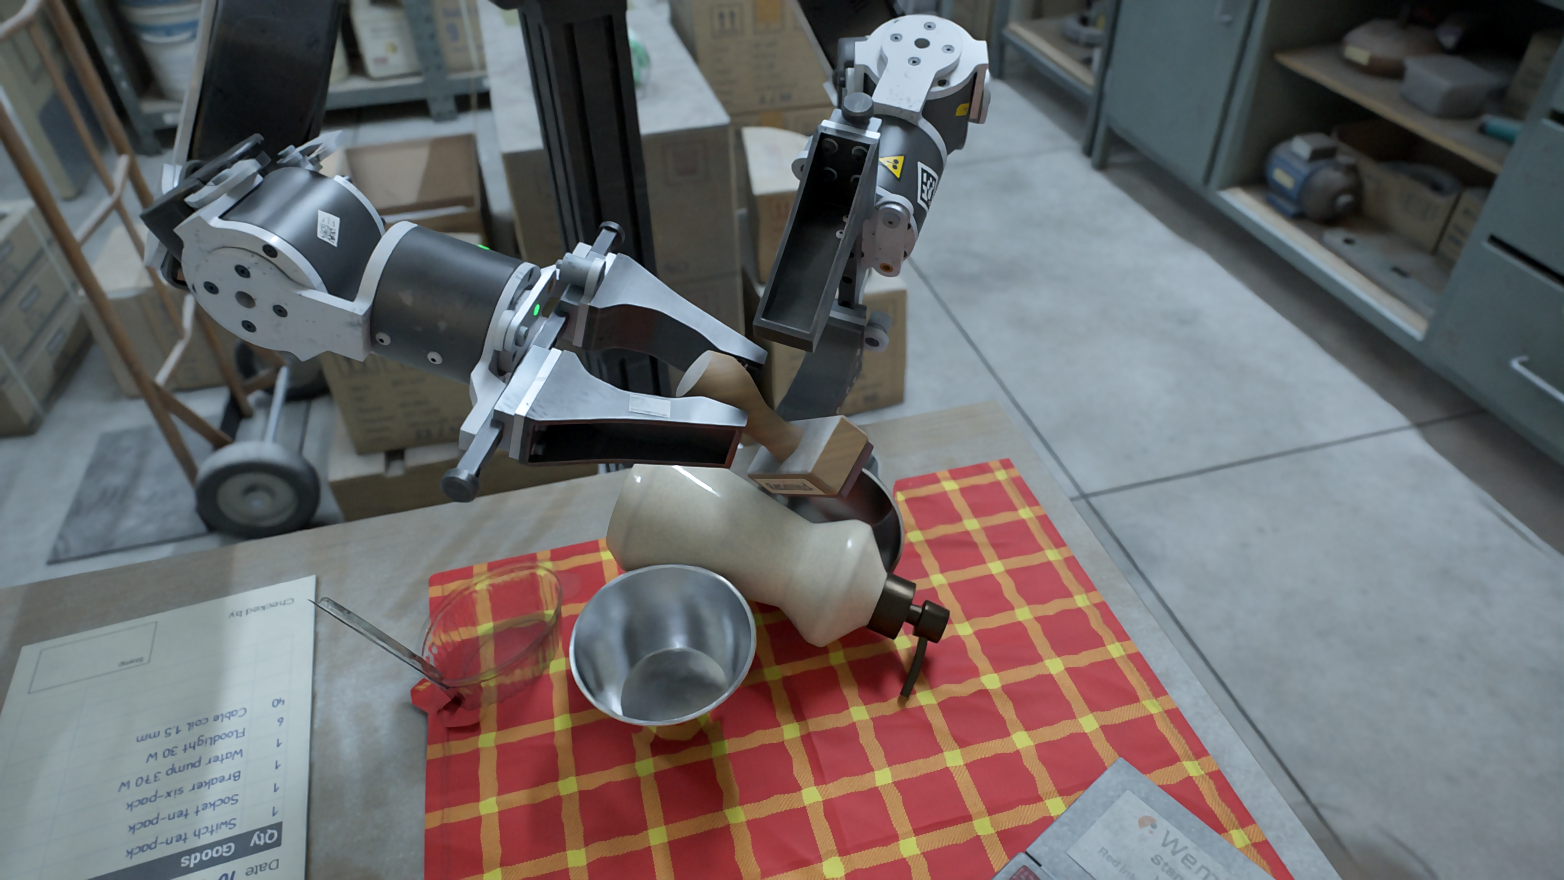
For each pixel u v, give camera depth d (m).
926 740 0.469
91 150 1.525
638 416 0.372
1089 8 3.816
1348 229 2.237
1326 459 1.898
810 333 0.380
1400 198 2.179
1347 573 1.674
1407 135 2.390
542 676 0.503
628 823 0.440
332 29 0.566
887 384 2.016
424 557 0.570
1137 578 1.675
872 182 0.398
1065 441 1.955
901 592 0.487
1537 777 1.376
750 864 0.424
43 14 2.947
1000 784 0.451
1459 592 1.636
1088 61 3.041
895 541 0.529
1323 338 2.211
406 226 0.389
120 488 1.899
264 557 0.573
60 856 0.432
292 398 2.104
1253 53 2.185
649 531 0.475
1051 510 0.589
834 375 0.496
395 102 3.438
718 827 0.438
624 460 0.387
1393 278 2.029
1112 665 0.500
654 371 0.903
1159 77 2.496
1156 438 1.957
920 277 2.452
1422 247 2.151
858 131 0.389
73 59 1.586
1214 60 2.285
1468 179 2.296
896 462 0.625
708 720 0.449
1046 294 2.379
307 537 0.585
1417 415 1.995
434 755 0.468
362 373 1.673
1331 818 1.336
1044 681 0.494
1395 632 1.575
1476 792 1.361
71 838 0.439
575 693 0.494
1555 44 1.798
